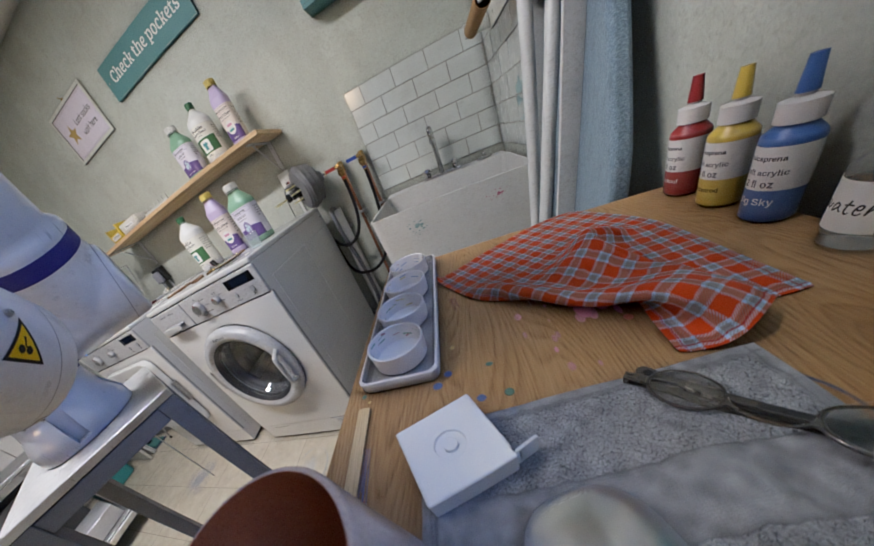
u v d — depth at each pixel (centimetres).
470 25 69.8
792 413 9.2
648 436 11.5
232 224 115.0
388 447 18.3
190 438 188.9
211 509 142.0
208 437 52.7
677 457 10.2
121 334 121.4
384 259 151.0
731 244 18.3
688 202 24.7
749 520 7.8
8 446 138.0
